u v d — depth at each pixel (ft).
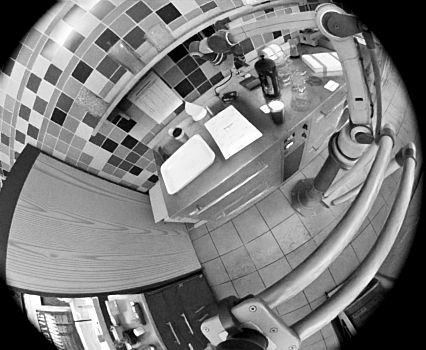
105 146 2.655
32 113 1.152
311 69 1.552
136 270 2.378
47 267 0.910
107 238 2.344
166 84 2.228
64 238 1.508
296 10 1.097
